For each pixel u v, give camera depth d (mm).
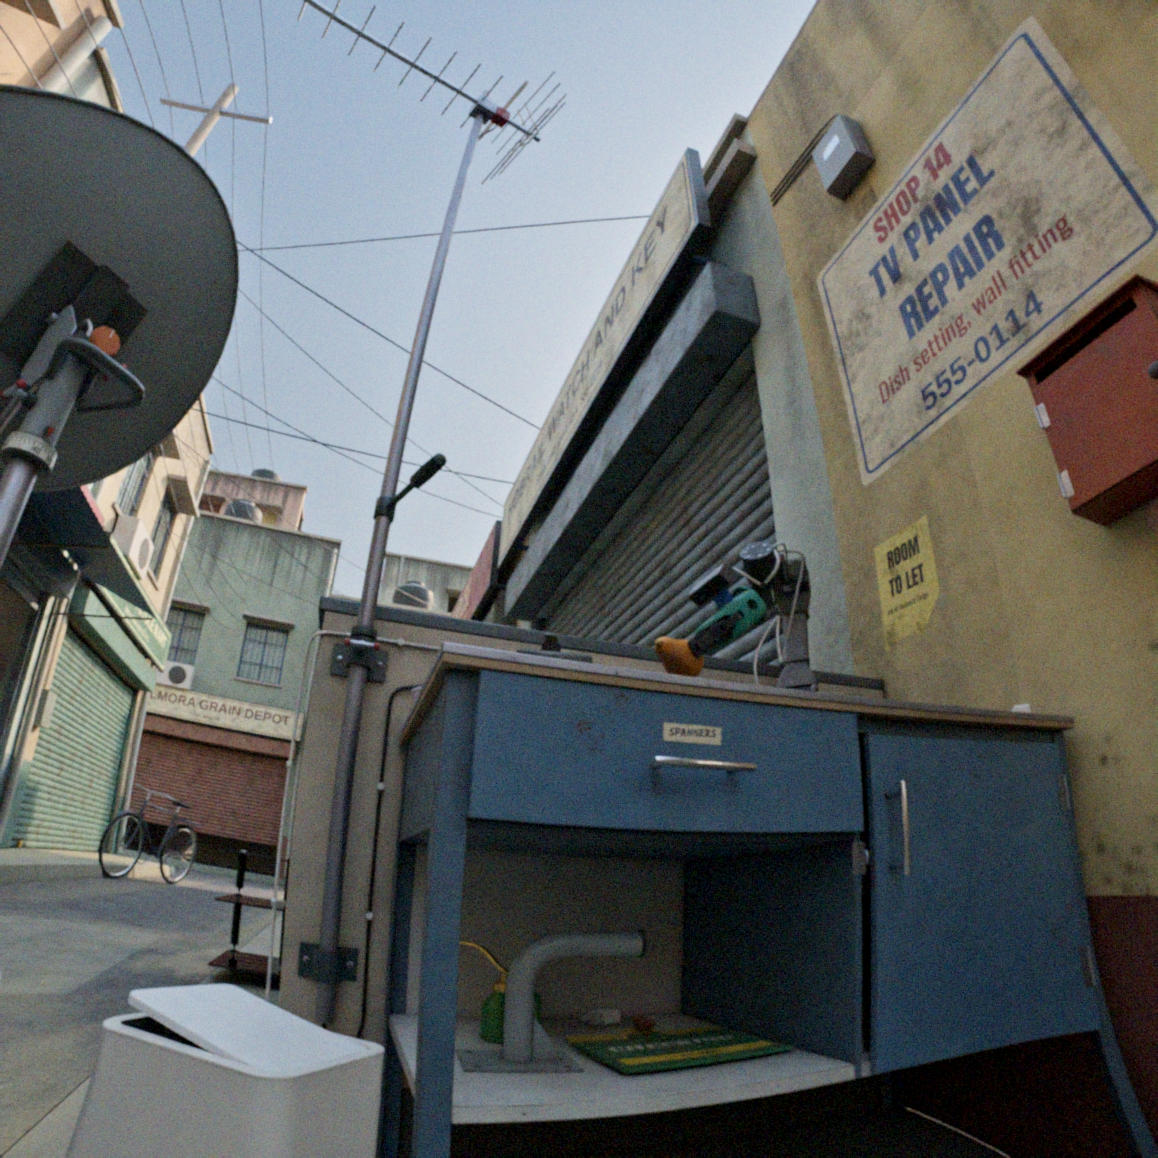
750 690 857
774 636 2323
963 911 843
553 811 727
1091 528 1100
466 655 761
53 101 817
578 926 1174
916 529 1600
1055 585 1169
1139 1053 842
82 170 854
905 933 802
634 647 1447
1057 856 939
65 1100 1037
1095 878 954
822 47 2261
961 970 804
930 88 1640
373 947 1059
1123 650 998
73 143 839
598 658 1412
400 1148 923
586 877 1216
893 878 829
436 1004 619
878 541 1738
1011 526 1303
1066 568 1148
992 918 853
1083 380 1028
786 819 808
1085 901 934
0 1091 1070
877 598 1707
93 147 860
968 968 808
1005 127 1366
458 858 690
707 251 3169
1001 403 1362
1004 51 1388
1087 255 1140
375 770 1186
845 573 1856
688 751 804
